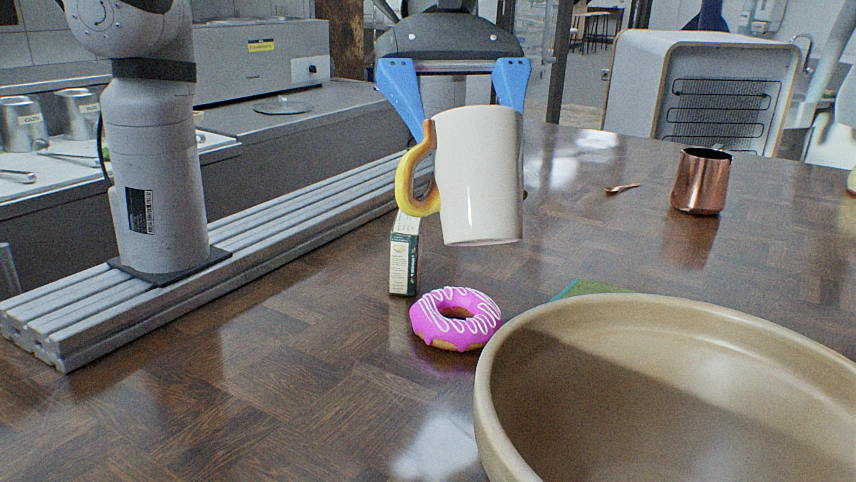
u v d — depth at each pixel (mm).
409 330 680
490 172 463
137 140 625
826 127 2839
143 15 568
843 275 850
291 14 2657
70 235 1319
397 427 533
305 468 485
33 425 520
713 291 792
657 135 2403
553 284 795
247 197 1825
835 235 988
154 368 599
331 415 544
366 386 584
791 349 456
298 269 810
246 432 521
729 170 1026
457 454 505
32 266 1266
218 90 2000
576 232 963
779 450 447
